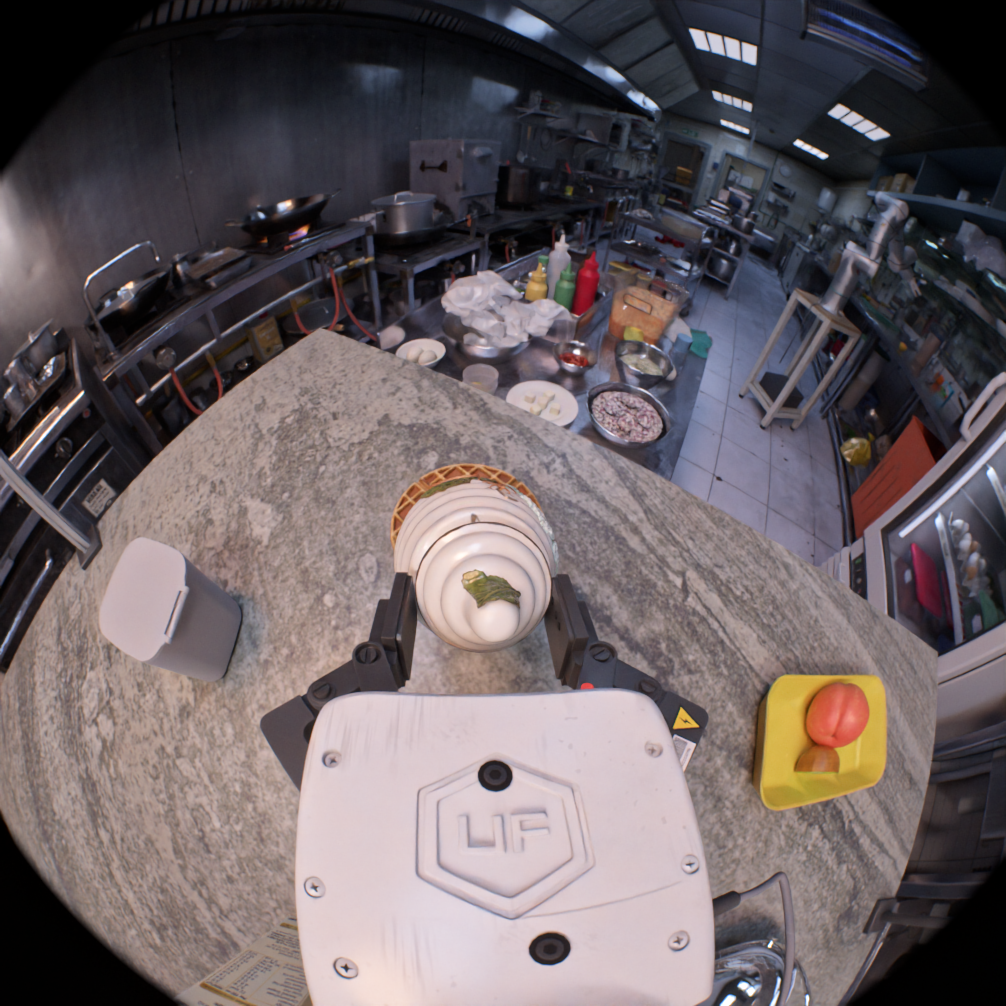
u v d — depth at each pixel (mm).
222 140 710
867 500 1288
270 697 287
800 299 1383
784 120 2069
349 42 715
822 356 2390
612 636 369
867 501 1286
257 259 1020
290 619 340
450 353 961
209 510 399
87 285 416
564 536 435
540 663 347
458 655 344
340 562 387
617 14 852
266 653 313
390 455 481
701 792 267
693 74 1868
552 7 732
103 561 317
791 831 221
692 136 4604
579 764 74
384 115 1277
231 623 302
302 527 405
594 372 970
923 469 887
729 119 3253
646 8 768
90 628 257
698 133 4480
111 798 141
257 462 454
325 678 107
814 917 127
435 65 1187
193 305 801
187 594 234
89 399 442
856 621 385
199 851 156
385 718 81
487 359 877
